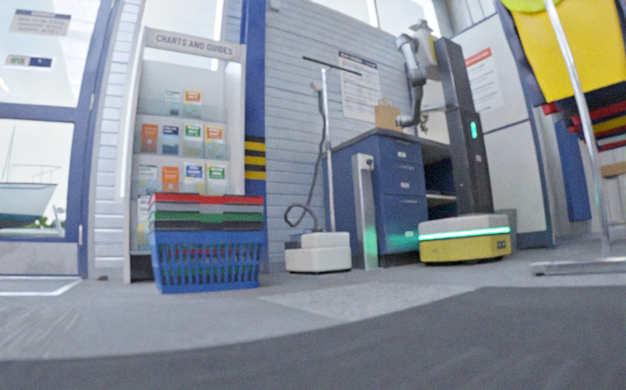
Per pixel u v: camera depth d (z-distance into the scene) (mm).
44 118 1615
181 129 1942
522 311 517
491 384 262
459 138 1793
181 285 1120
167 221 1105
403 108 3362
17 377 260
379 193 2077
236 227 1246
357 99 3004
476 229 1633
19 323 494
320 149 2202
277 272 2236
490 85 2609
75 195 1682
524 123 2352
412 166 2256
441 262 2115
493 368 299
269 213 2366
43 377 275
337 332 534
